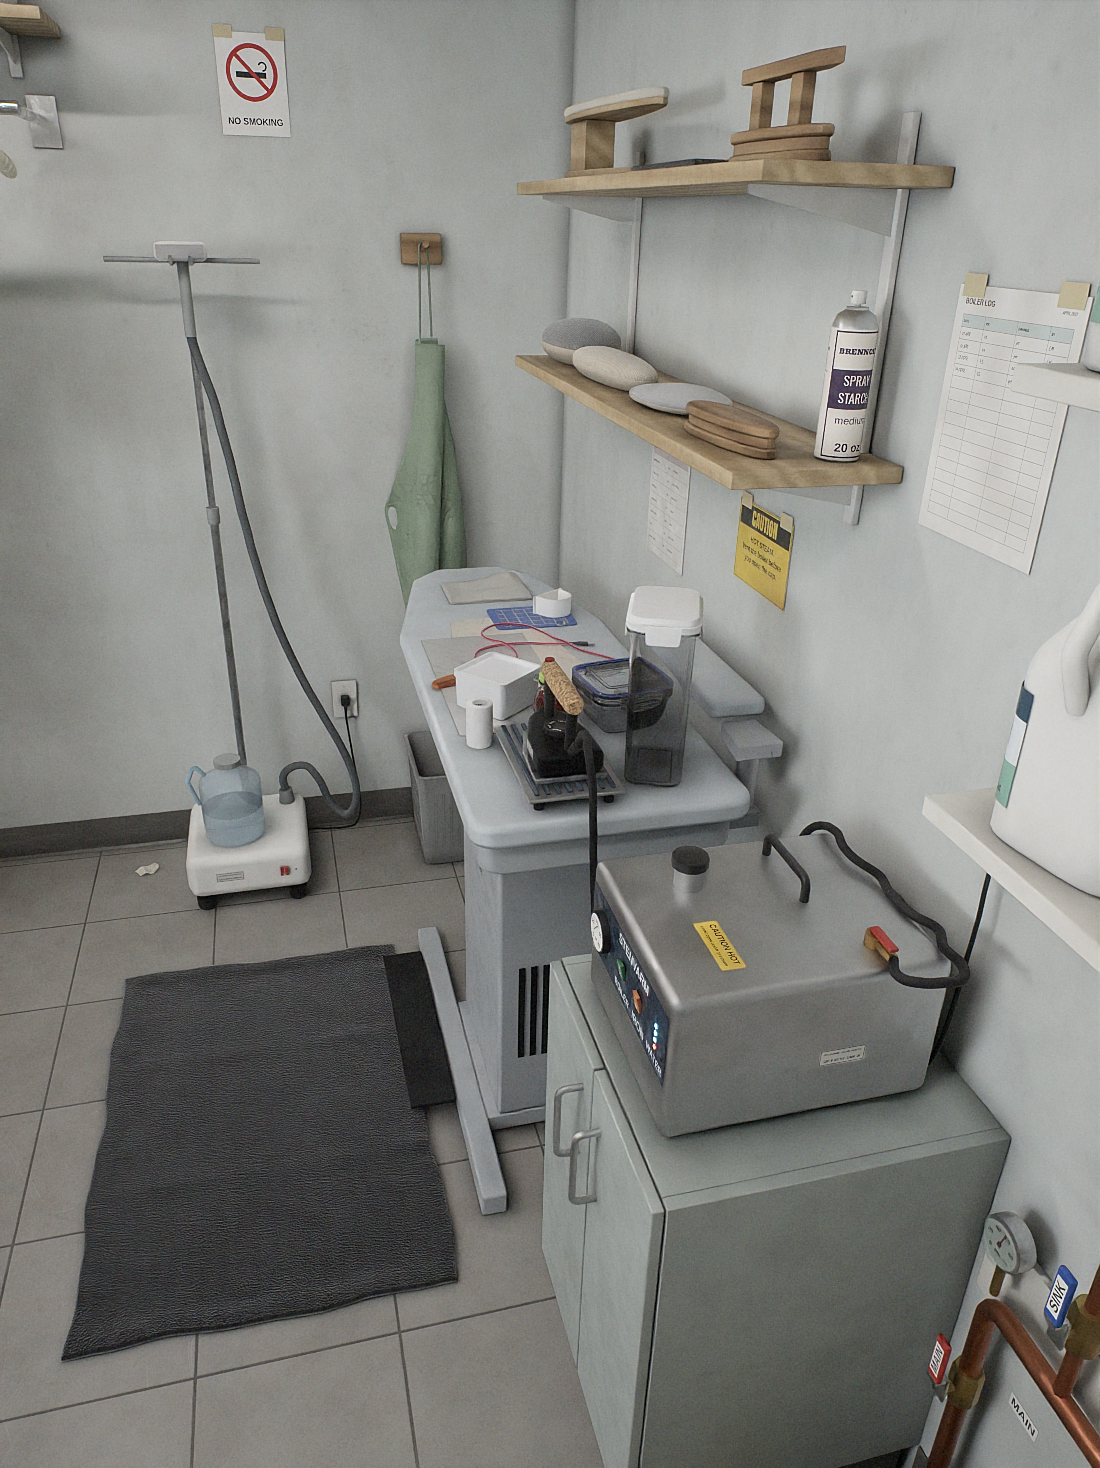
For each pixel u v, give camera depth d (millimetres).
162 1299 1802
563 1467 1580
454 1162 2087
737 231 1742
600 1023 1414
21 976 2556
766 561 1744
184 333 2542
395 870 3009
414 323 2664
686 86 1886
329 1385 1682
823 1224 1232
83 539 2688
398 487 2827
